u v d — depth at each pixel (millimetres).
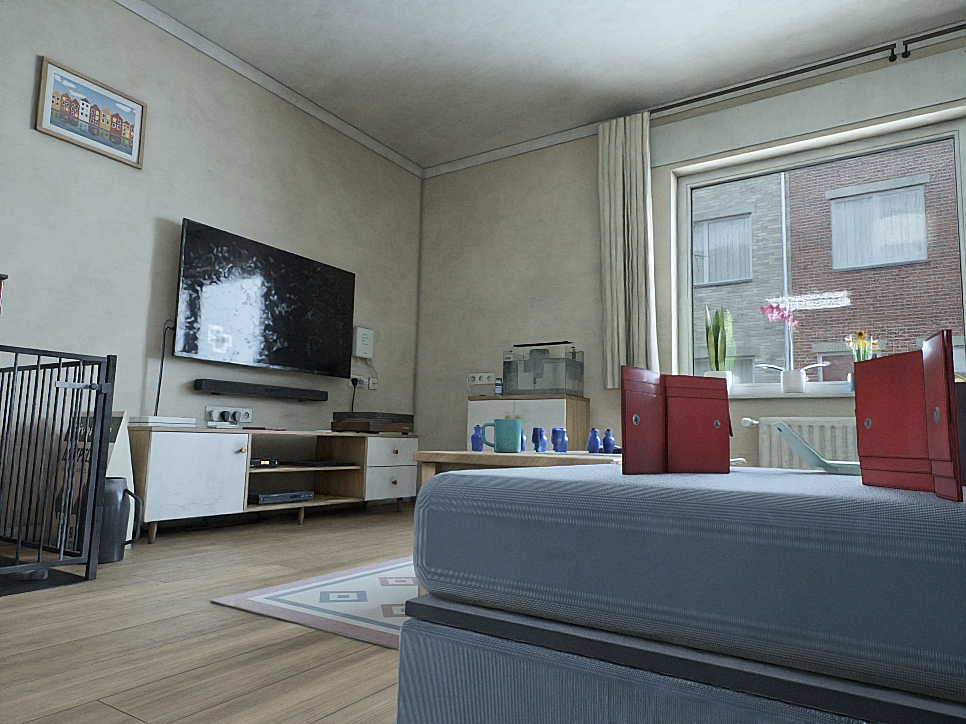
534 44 3457
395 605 1794
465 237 4831
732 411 3645
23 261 2757
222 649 1421
